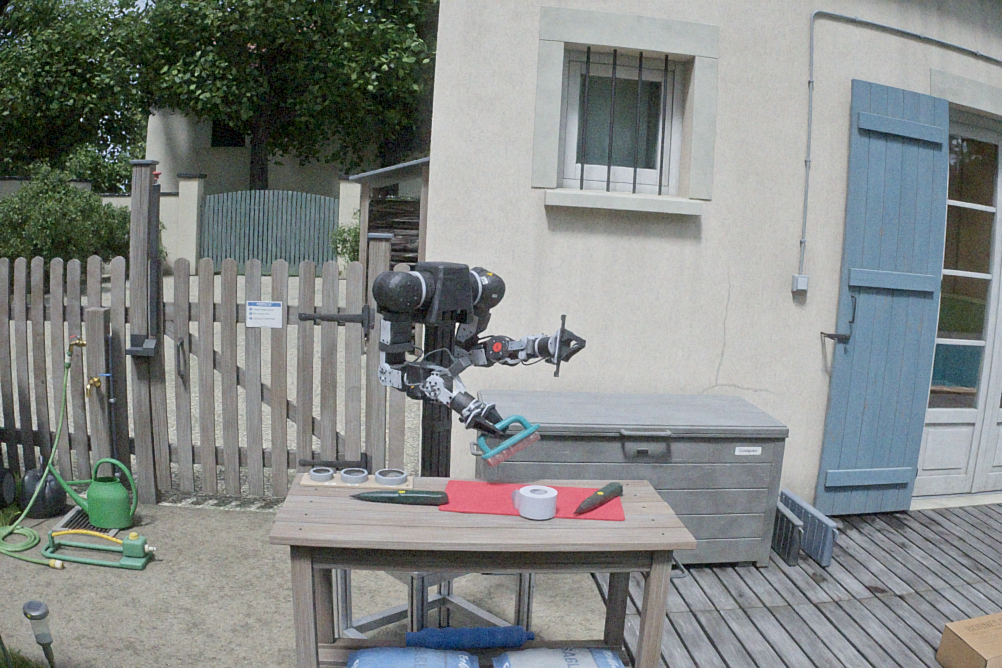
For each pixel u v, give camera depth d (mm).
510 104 3457
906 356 3805
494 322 3610
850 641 2646
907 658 2484
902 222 3683
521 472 3096
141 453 3507
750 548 3273
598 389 3718
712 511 3221
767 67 3559
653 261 3649
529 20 3403
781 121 3610
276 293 3469
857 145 3584
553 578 3156
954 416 4166
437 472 2298
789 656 2551
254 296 3459
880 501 3923
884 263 3703
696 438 3159
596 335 3675
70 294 3361
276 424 3564
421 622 2099
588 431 3084
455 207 3505
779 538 3428
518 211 3541
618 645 2109
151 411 3505
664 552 1722
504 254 3565
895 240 3693
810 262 3741
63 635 2256
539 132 3487
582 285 3629
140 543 2891
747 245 3689
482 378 3646
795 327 3785
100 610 2490
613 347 3694
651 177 3744
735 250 3686
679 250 3655
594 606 2928
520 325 3626
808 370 3830
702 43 3500
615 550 1683
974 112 3831
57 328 3377
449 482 1991
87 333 3275
